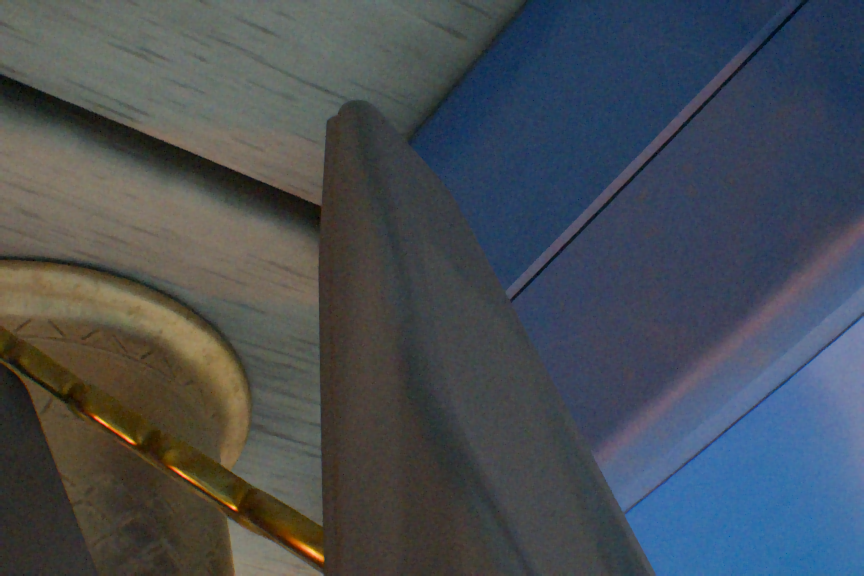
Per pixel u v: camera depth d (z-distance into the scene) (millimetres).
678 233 202
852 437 211
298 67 256
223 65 252
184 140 265
